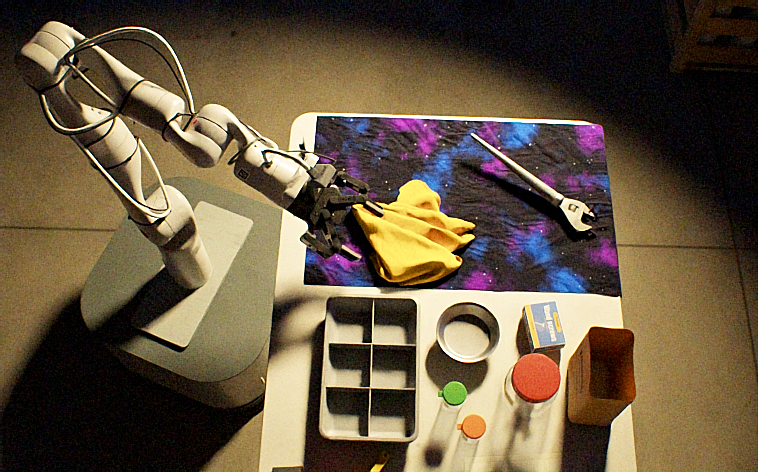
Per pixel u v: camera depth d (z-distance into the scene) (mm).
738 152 2458
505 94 2542
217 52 2605
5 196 2351
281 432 1312
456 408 1312
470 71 2582
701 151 2457
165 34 2639
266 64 2584
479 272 1447
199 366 1816
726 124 2505
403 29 2658
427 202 1499
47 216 2322
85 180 2380
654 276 2261
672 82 2577
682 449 2038
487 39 2644
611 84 2568
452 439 1311
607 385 1355
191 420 2057
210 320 1867
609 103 2533
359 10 2694
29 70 1303
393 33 2650
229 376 1806
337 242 1358
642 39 2657
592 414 1268
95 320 1861
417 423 1290
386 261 1430
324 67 2581
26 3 2702
